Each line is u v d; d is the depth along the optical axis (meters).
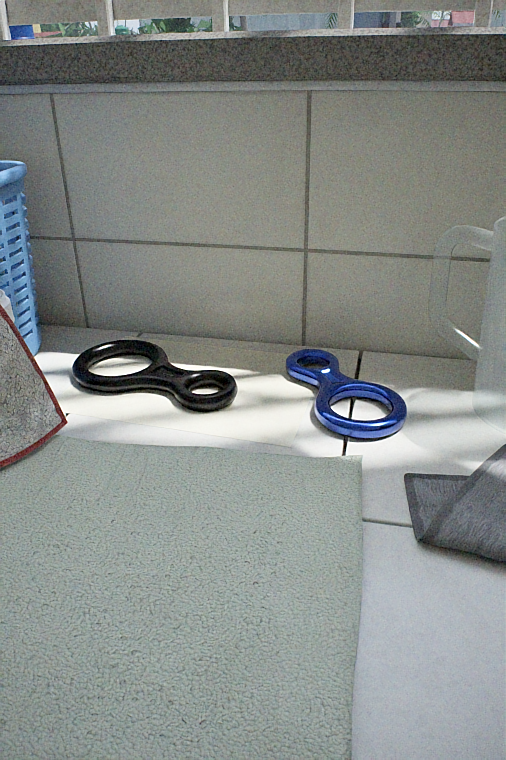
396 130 0.419
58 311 0.557
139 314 0.538
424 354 0.495
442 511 0.308
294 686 0.235
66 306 0.552
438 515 0.306
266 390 0.446
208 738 0.219
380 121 0.419
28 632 0.260
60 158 0.486
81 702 0.231
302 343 0.517
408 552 0.303
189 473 0.353
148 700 0.232
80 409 0.428
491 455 0.370
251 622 0.263
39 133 0.479
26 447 0.368
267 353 0.499
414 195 0.437
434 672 0.245
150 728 0.222
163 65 0.416
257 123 0.438
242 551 0.301
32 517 0.324
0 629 0.261
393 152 0.427
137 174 0.477
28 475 0.356
